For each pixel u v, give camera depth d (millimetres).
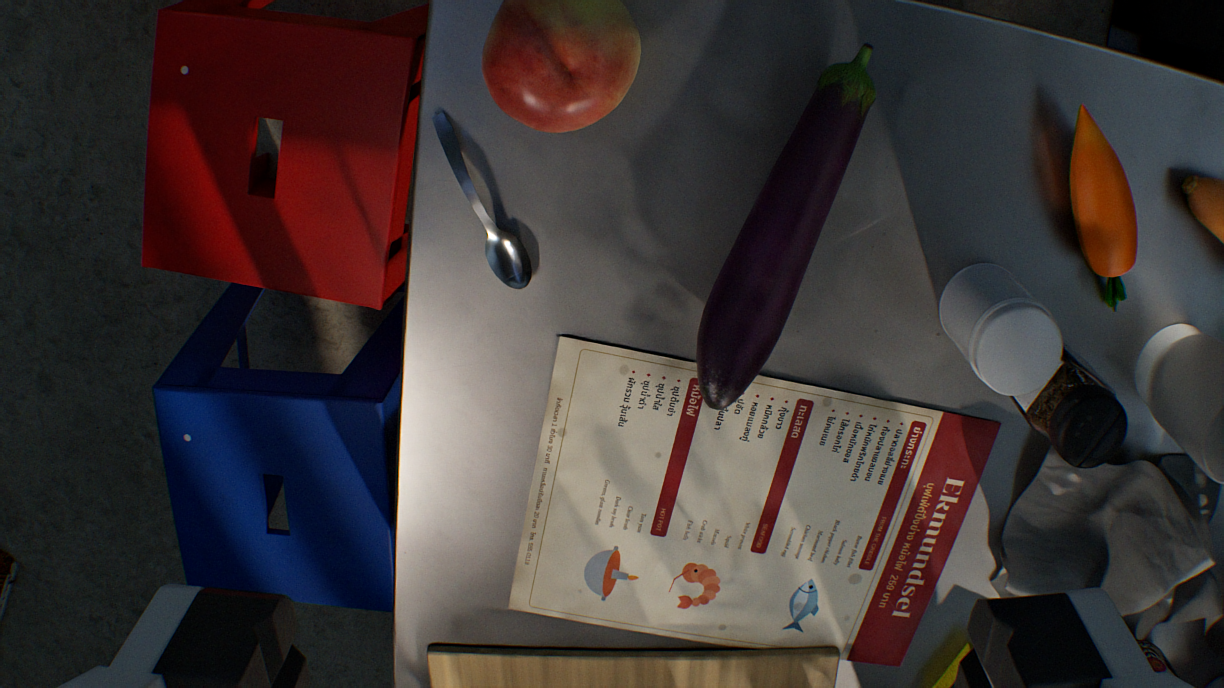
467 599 707
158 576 1629
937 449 651
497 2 553
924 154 579
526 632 717
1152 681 82
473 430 655
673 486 666
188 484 1029
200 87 867
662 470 662
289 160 893
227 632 93
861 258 605
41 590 1660
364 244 923
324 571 1064
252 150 891
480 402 647
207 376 1017
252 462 1015
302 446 1005
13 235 1395
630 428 651
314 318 1437
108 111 1321
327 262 930
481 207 587
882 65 560
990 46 552
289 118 878
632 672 714
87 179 1360
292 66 860
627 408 645
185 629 93
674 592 698
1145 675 84
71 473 1556
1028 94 561
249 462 1015
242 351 1292
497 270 610
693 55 562
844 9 548
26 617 1690
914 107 568
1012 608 96
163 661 88
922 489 663
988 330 537
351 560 1057
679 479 664
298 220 915
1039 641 90
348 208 910
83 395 1498
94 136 1335
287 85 866
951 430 645
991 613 96
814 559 686
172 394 988
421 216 602
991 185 584
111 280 1421
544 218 601
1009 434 647
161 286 1423
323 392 999
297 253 927
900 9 546
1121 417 544
